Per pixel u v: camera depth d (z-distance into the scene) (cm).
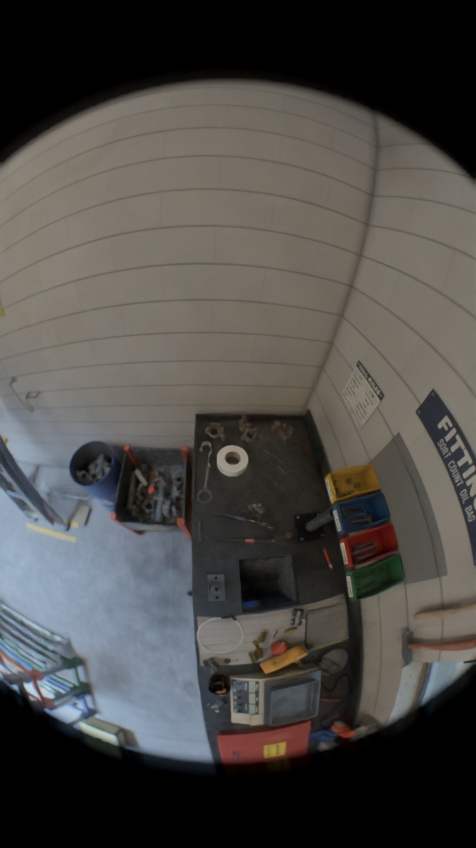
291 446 120.0
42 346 82.7
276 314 85.9
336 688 28.7
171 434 149.0
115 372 104.0
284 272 70.7
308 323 89.2
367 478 70.0
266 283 74.7
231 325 89.7
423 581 31.9
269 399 127.4
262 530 88.5
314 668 37.2
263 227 56.0
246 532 87.6
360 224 49.0
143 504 140.7
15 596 79.1
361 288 66.6
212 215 51.8
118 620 102.9
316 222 52.3
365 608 51.8
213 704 27.5
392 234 38.9
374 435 69.3
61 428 136.8
